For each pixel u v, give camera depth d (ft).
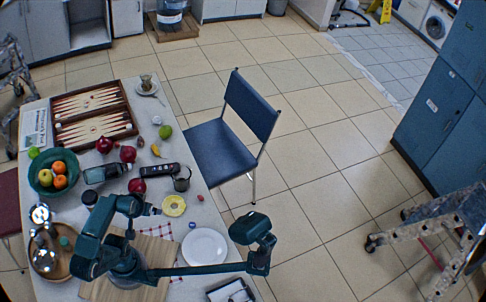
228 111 8.893
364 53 12.192
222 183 5.618
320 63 11.136
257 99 5.341
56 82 8.755
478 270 6.493
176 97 8.973
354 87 10.532
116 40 10.461
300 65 10.852
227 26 11.899
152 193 4.174
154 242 3.691
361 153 8.600
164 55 10.181
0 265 4.983
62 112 4.801
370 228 7.105
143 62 9.816
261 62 10.621
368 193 7.753
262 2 11.950
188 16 11.441
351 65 11.410
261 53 10.976
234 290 3.449
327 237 6.830
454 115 6.659
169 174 4.405
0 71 8.145
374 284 6.202
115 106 4.938
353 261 6.518
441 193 7.499
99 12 10.469
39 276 3.132
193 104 8.883
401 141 8.483
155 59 9.986
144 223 3.882
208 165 5.668
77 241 2.186
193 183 4.371
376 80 11.062
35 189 3.727
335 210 7.310
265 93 9.608
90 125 4.715
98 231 2.284
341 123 9.256
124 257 2.753
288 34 12.139
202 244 3.804
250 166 5.802
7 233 4.159
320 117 9.282
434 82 6.977
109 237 2.842
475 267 6.053
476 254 6.837
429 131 7.499
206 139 6.042
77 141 4.484
